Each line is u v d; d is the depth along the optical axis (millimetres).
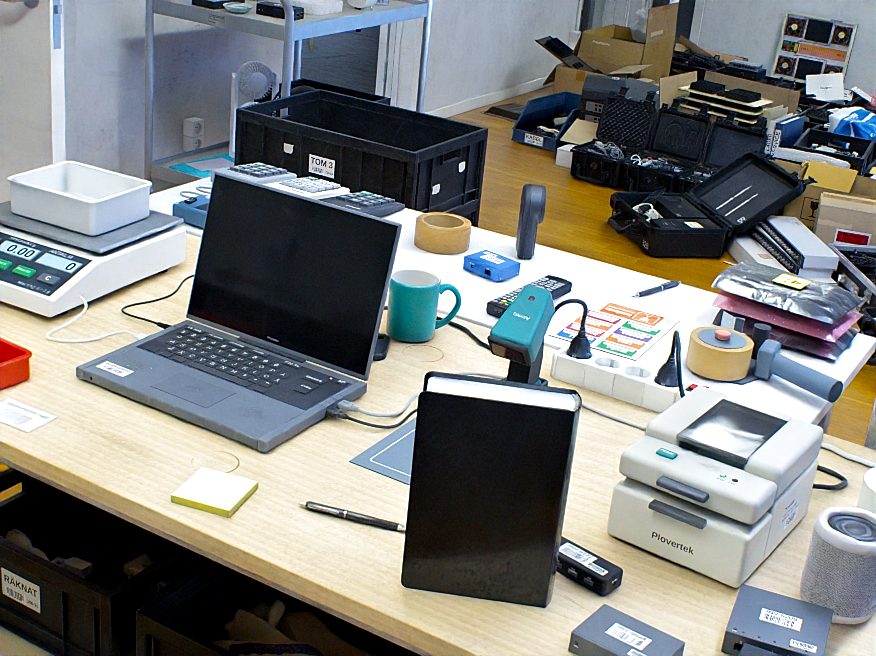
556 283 2238
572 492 1611
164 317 1997
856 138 5727
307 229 1834
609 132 5762
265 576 1420
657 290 2293
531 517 1336
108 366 1775
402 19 4488
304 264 1839
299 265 1843
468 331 2040
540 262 2389
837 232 4704
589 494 1610
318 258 1827
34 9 2887
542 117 6312
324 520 1498
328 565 1414
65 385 1753
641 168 5443
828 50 7322
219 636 2074
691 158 5540
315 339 1835
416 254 2367
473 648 1301
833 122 6185
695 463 1466
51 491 2308
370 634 2045
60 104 2968
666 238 4727
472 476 1326
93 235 2036
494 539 1351
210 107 4882
